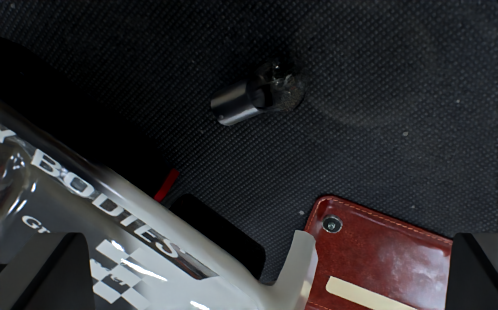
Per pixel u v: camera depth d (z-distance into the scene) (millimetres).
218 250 148
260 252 225
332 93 247
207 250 146
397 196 273
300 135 265
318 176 277
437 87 233
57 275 89
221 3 234
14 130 133
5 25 269
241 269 149
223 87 259
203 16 240
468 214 269
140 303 189
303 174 279
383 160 262
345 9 222
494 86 227
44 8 257
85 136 222
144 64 262
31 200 168
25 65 207
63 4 254
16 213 176
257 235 314
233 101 242
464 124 240
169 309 184
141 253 168
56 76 207
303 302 164
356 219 283
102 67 269
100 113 213
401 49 227
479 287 89
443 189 264
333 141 262
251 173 287
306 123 260
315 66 241
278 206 297
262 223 308
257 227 311
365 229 285
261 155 278
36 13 260
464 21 214
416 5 215
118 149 222
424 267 290
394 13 219
